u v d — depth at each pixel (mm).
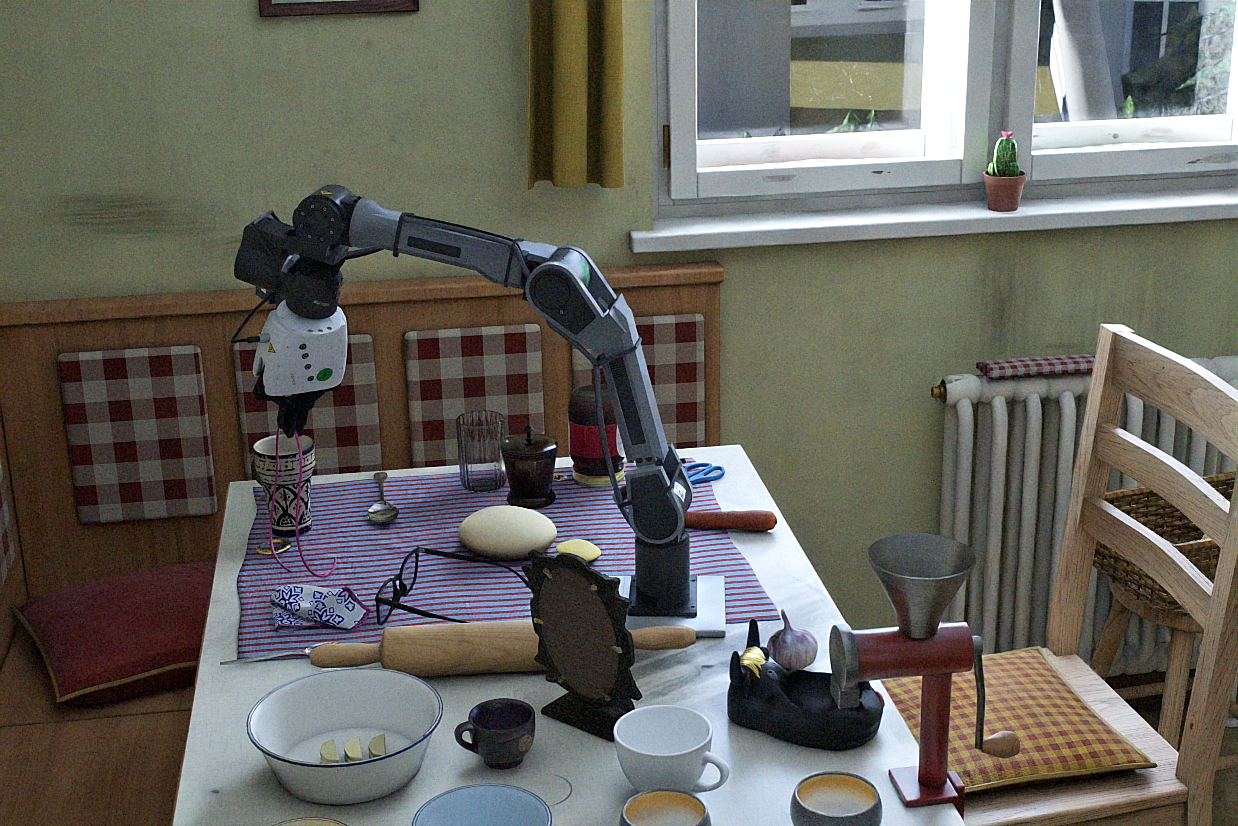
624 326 1928
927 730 1655
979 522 3082
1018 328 3028
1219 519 2178
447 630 1901
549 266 1898
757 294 2936
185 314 2747
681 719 1715
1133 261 3018
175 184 2733
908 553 1644
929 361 3024
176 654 2562
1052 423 3038
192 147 2718
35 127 2673
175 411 2788
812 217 2928
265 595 2114
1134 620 3196
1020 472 3061
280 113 2720
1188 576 2248
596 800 1679
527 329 2831
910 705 2361
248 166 2740
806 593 2093
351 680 1808
